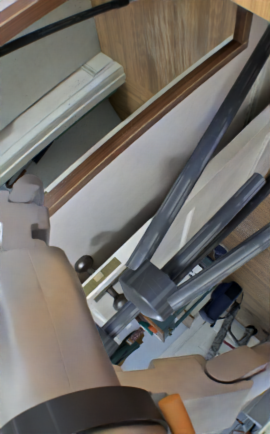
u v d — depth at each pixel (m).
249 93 1.299
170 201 0.531
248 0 0.278
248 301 3.712
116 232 1.263
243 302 3.863
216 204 1.451
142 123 0.856
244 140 1.061
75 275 0.153
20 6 0.422
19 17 0.424
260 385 0.166
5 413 0.116
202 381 0.148
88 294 0.943
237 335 4.518
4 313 0.126
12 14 0.418
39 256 0.152
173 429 0.117
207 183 1.028
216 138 0.547
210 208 1.412
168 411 0.117
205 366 0.158
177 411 0.117
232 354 0.165
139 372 0.148
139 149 0.986
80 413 0.104
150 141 1.000
